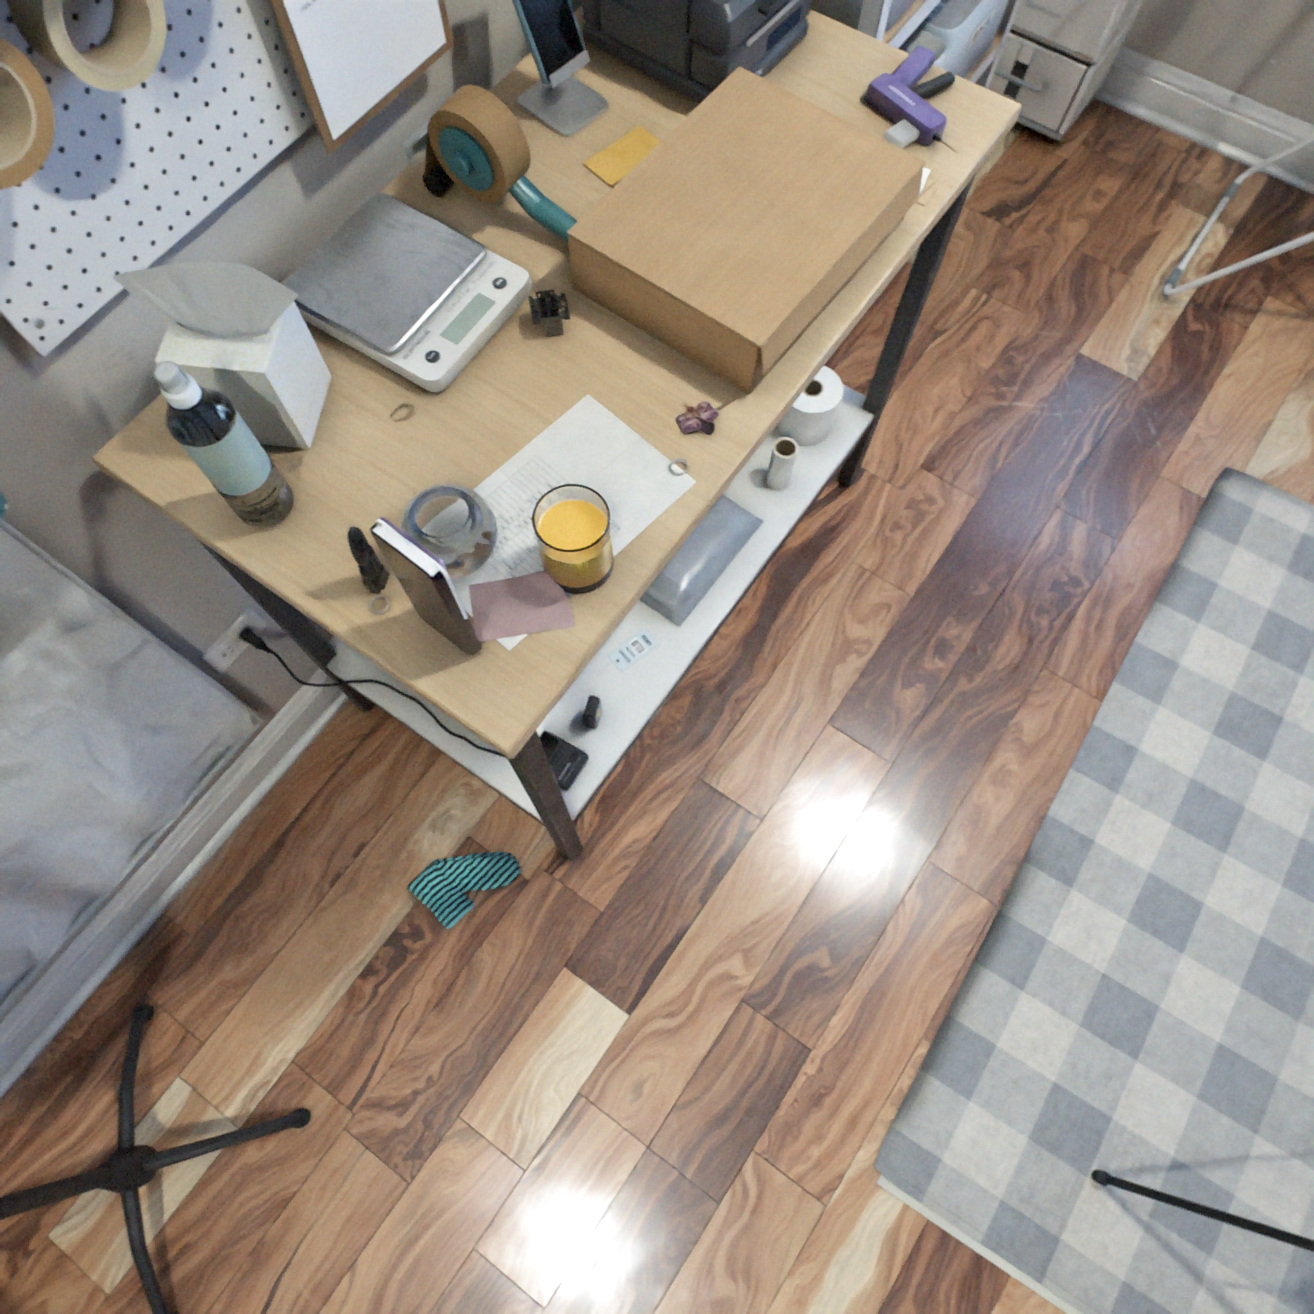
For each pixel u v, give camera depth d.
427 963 1.685
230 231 1.044
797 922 1.710
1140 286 2.240
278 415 0.964
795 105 1.089
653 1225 1.536
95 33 0.793
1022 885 1.730
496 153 1.028
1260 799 1.787
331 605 0.953
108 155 0.861
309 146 1.069
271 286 0.852
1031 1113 1.592
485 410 1.039
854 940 1.698
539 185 1.160
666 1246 1.525
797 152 1.063
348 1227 1.535
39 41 0.719
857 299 1.094
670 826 1.774
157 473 1.011
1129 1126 1.584
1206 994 1.660
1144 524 2.007
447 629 0.892
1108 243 2.289
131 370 1.037
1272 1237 1.321
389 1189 1.555
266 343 0.911
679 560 1.626
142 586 1.241
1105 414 2.108
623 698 1.582
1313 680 1.874
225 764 1.614
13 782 1.213
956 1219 1.535
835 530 2.004
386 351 1.029
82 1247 1.525
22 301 0.870
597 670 1.600
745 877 1.739
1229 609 1.930
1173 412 2.110
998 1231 1.529
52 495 1.041
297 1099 1.605
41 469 1.011
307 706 1.774
